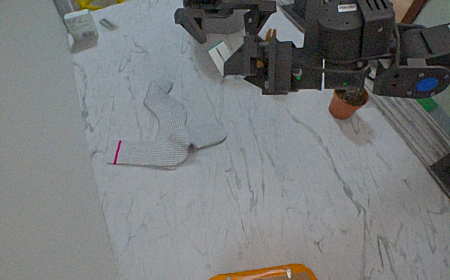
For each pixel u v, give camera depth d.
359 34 0.253
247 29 0.397
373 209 0.530
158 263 0.478
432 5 1.196
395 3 2.556
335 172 0.577
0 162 0.242
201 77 0.732
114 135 0.629
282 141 0.621
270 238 0.503
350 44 0.262
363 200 0.541
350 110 0.609
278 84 0.322
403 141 0.620
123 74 0.739
